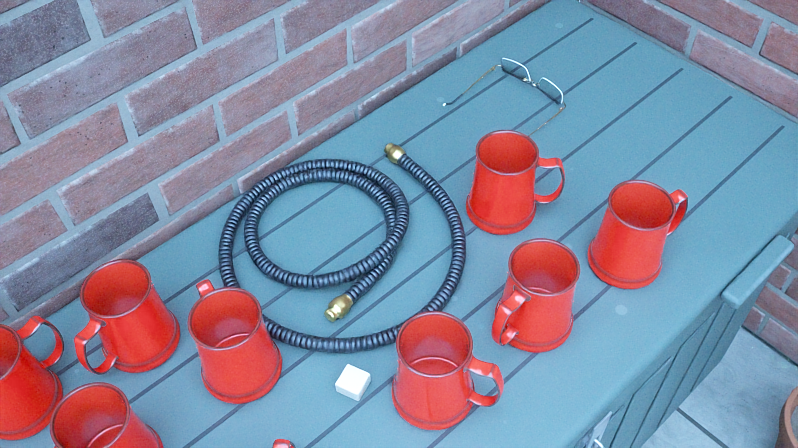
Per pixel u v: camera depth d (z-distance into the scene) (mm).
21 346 819
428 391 812
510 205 1002
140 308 855
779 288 1505
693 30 1341
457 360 895
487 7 1305
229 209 1077
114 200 981
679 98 1202
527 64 1259
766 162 1113
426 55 1262
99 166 938
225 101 1019
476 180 1006
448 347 883
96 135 908
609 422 1013
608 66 1252
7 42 766
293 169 1100
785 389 1547
